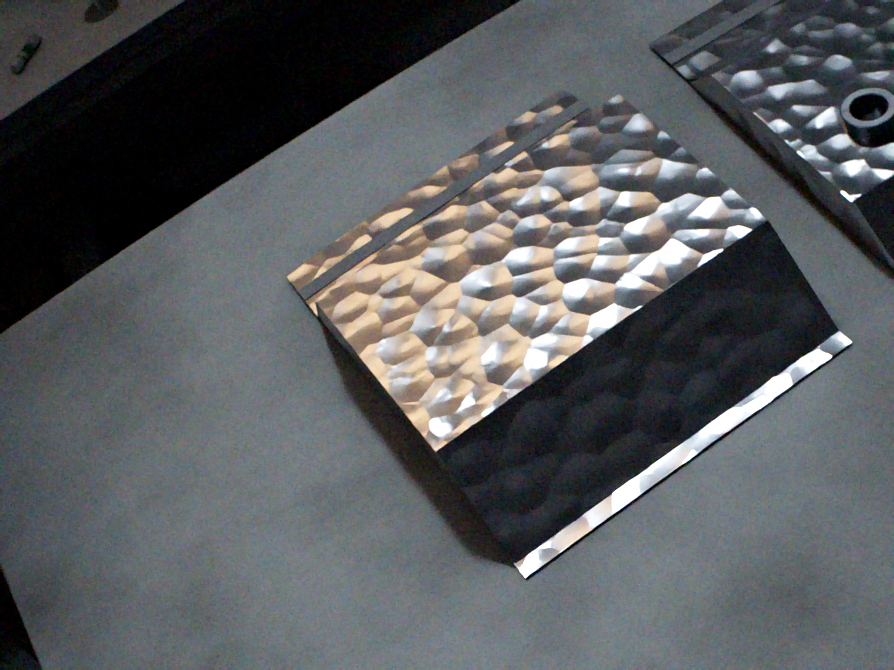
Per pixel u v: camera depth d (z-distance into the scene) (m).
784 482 0.654
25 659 2.423
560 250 0.692
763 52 0.747
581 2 0.836
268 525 0.709
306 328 0.763
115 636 0.700
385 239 0.776
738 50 0.779
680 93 0.782
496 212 0.713
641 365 0.667
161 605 0.702
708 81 0.756
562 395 0.661
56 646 0.706
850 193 0.691
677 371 0.670
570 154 0.720
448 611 0.663
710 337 0.672
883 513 0.636
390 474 0.706
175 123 2.432
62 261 2.527
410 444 0.712
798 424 0.667
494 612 0.657
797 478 0.654
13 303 2.470
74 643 0.704
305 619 0.679
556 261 0.689
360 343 0.694
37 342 0.810
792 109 0.724
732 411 0.676
